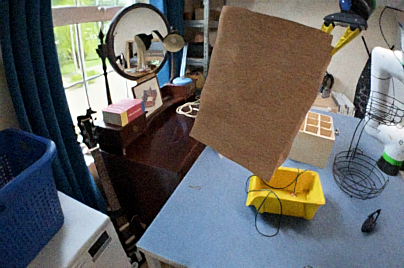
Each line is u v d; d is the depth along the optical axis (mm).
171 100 1553
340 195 764
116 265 677
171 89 1626
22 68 619
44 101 763
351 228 612
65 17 942
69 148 970
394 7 362
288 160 993
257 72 434
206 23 1726
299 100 396
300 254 554
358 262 490
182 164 971
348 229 611
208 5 1638
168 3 1511
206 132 560
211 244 605
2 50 516
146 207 1192
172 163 976
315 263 519
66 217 586
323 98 1976
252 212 717
